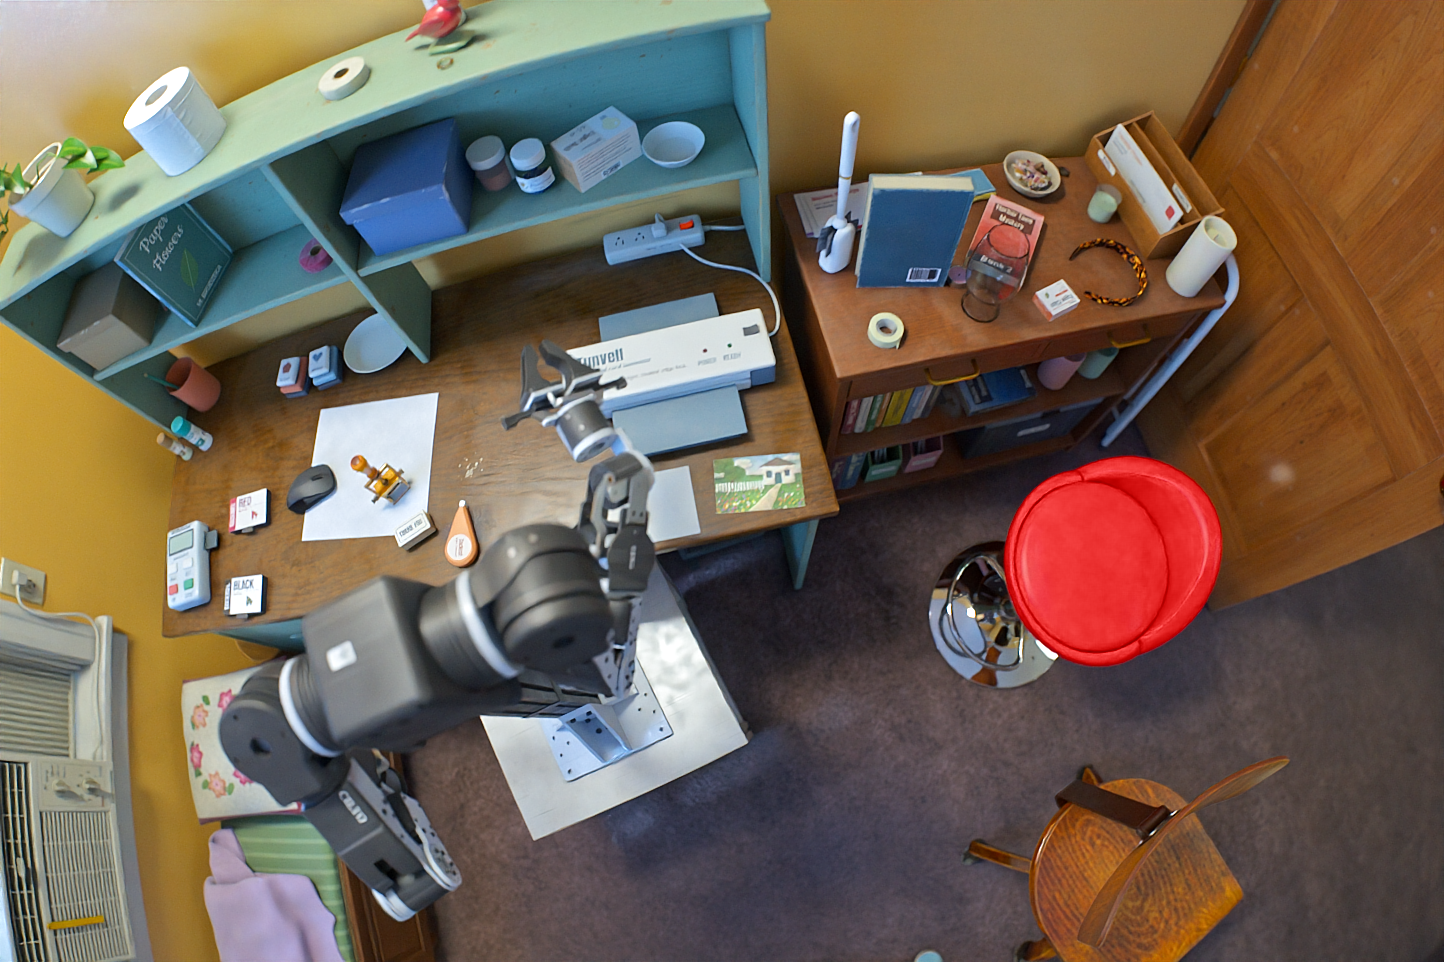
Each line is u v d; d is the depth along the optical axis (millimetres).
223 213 882
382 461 1082
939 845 1414
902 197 879
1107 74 1007
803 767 1525
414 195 807
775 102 1014
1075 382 1416
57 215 632
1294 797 1296
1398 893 1080
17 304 723
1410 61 581
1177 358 1251
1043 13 879
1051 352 1131
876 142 1131
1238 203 1135
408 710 459
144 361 1055
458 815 1531
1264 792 1322
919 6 862
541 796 1118
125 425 1237
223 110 714
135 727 1059
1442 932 964
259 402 1162
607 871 1458
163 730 1142
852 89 1009
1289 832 1259
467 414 1102
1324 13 711
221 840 1093
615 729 1092
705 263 1177
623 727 1149
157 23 586
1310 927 1125
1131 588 1041
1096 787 978
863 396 1156
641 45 831
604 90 891
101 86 621
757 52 709
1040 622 1067
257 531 1055
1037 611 1070
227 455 1124
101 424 1154
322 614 490
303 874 1076
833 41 912
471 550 988
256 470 1103
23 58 515
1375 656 1395
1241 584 1384
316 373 1113
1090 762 1442
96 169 606
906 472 1709
